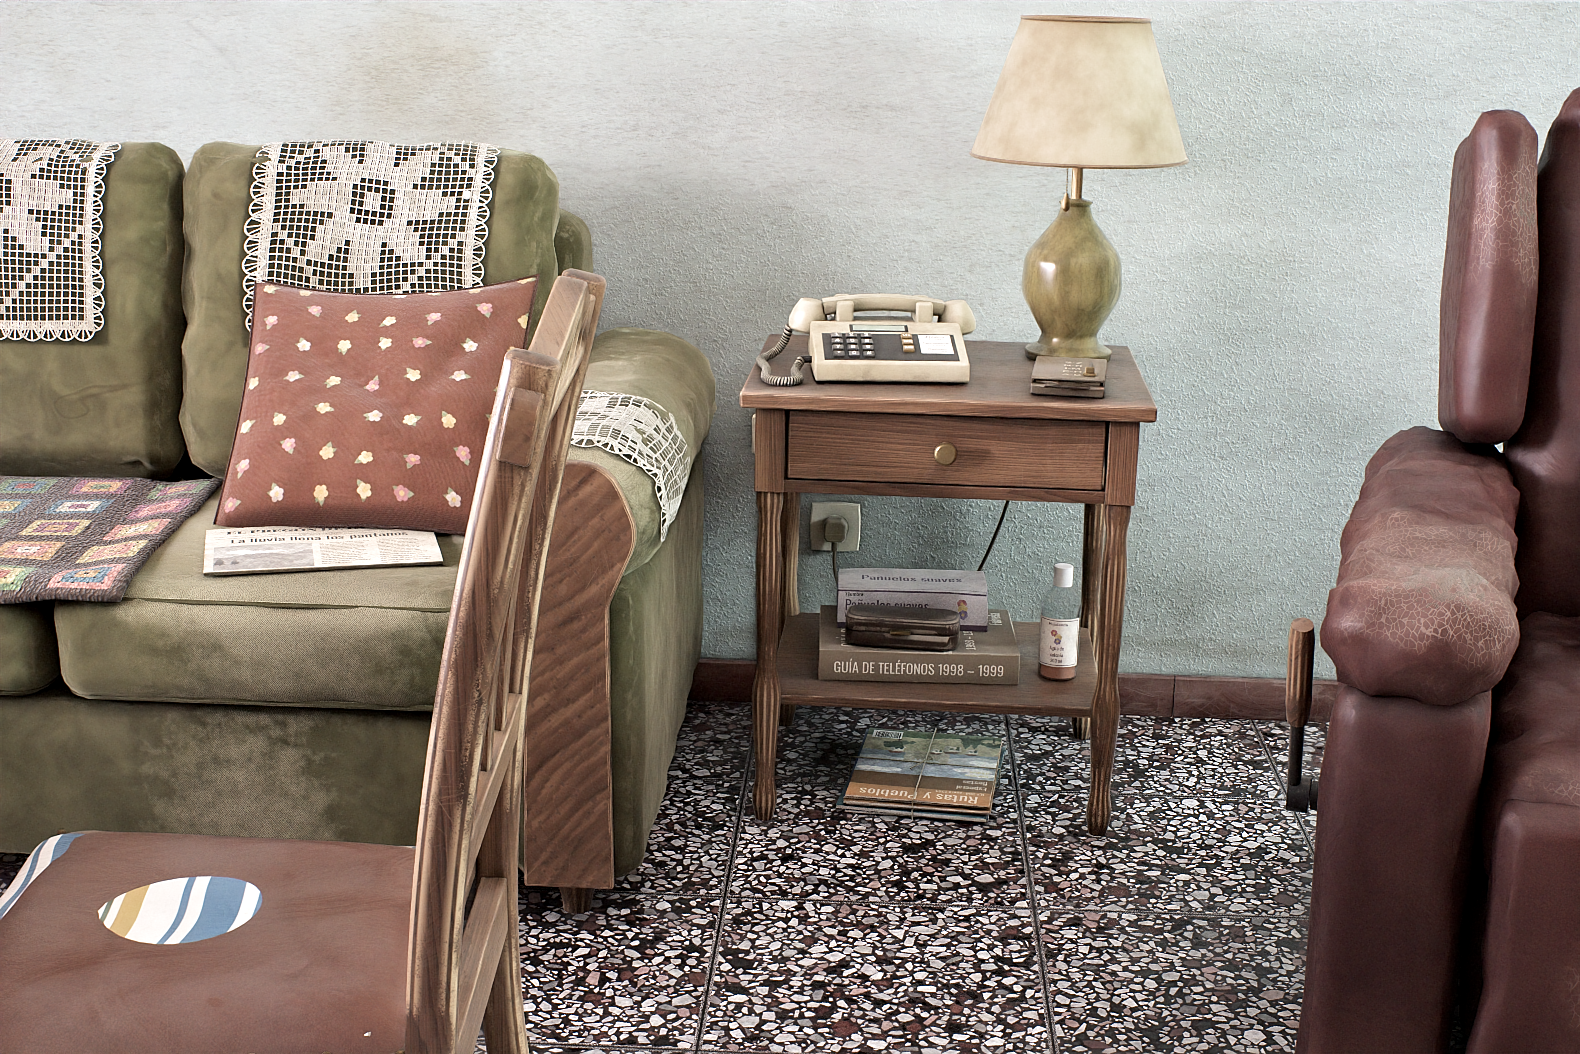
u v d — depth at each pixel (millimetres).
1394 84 3134
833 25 3150
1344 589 2034
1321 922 2108
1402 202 3179
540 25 3170
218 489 2943
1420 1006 2083
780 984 2485
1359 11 3108
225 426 2947
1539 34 3104
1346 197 3181
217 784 2573
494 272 2900
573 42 3175
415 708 2512
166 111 3230
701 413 2966
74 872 1654
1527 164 2476
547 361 1296
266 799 2575
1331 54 3127
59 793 2584
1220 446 3291
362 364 2801
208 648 2488
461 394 2761
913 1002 2448
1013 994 2472
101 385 2936
